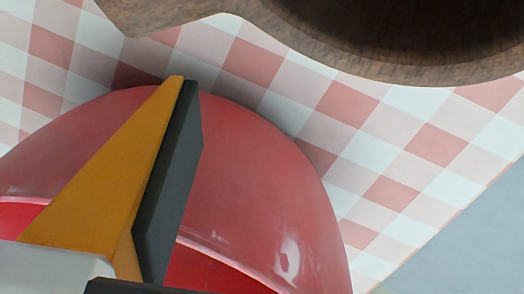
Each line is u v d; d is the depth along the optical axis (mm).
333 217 447
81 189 88
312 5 199
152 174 92
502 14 183
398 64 191
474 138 454
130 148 94
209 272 591
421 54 190
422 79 191
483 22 187
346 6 204
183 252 596
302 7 197
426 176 493
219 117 426
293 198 404
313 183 442
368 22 201
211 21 437
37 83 527
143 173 90
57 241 82
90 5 452
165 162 94
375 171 503
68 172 363
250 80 467
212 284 587
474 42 184
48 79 520
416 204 519
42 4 462
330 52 195
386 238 561
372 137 478
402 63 191
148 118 98
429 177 493
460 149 465
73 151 379
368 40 196
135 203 87
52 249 78
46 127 426
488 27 184
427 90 434
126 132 96
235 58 456
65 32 477
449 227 1002
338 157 502
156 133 96
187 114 101
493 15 186
